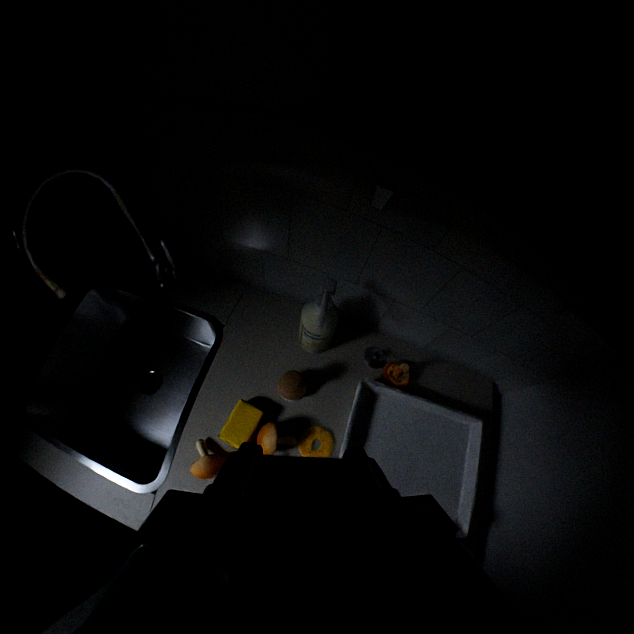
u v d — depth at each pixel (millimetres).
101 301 443
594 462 382
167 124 187
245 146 225
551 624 289
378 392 539
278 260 432
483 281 353
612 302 161
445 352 601
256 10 84
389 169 107
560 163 160
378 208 281
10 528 524
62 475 279
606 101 87
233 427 403
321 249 385
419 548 53
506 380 656
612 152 122
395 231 317
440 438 556
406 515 67
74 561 660
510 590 425
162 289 462
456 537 448
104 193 289
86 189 274
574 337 386
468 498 502
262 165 251
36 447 268
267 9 84
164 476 360
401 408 549
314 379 513
